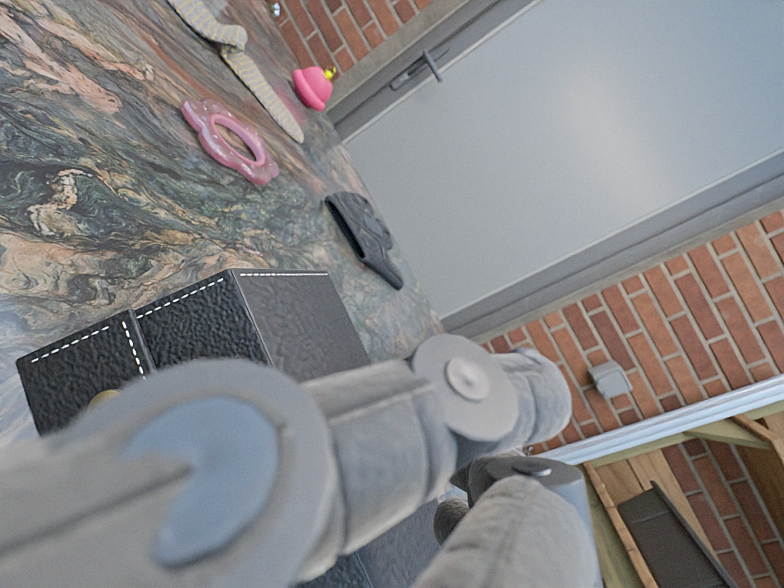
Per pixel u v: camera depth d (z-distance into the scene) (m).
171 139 0.206
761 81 0.860
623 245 0.988
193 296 0.107
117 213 0.148
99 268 0.129
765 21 0.841
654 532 0.695
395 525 0.121
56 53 0.158
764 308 0.808
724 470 0.876
